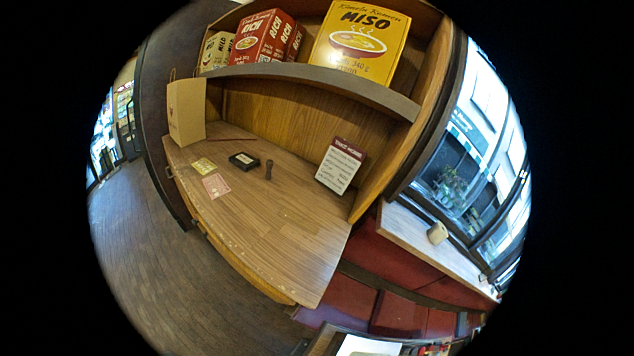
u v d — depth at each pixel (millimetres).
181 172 265
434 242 311
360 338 179
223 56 285
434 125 235
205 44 213
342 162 360
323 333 226
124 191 547
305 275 198
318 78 185
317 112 396
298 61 317
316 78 186
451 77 118
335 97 343
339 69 169
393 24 63
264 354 363
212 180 288
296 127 462
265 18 126
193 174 278
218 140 442
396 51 102
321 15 166
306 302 161
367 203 268
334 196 386
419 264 418
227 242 197
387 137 330
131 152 784
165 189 510
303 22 206
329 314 450
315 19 187
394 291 586
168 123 334
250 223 243
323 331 231
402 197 427
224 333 394
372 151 375
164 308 258
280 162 441
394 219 355
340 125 385
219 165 339
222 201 256
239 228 226
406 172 349
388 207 395
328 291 549
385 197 435
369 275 665
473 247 273
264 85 421
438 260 259
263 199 300
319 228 285
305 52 288
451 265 247
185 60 219
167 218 805
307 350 179
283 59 283
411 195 441
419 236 327
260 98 462
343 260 717
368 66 145
